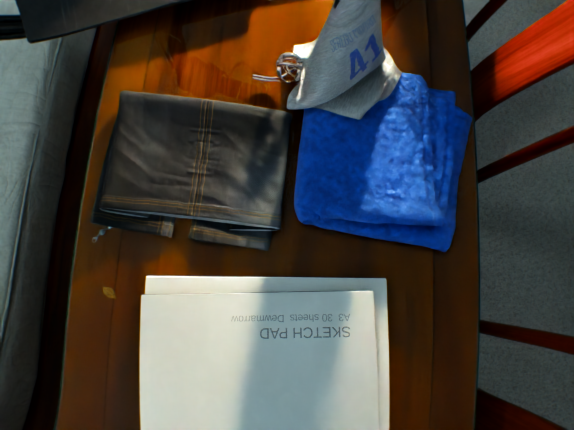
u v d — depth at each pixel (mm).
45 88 651
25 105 630
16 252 600
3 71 638
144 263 468
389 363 453
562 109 1120
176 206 470
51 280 702
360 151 459
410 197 450
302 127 479
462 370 452
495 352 984
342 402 422
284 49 525
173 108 482
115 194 461
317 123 465
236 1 538
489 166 623
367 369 429
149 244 472
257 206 465
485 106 623
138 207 464
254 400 420
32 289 637
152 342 429
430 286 470
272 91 513
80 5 496
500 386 968
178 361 426
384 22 537
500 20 1173
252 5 537
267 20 533
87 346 447
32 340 638
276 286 453
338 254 475
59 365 726
